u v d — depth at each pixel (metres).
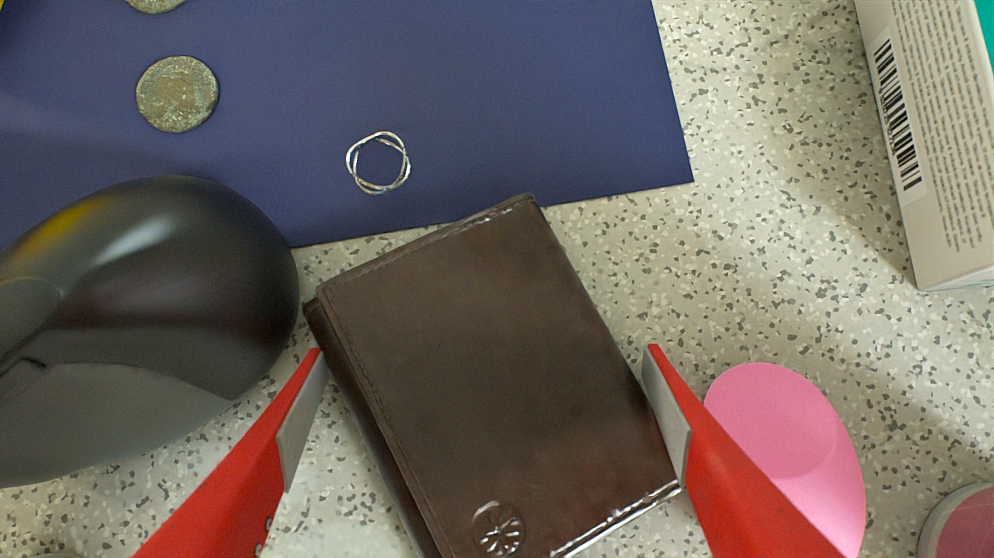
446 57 0.239
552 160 0.231
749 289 0.221
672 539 0.206
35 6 0.246
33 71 0.240
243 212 0.199
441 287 0.200
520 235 0.208
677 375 0.188
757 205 0.227
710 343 0.218
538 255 0.207
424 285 0.199
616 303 0.221
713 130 0.233
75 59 0.241
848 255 0.223
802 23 0.240
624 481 0.194
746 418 0.189
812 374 0.215
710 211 0.227
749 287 0.221
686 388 0.181
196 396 0.198
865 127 0.232
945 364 0.215
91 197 0.181
